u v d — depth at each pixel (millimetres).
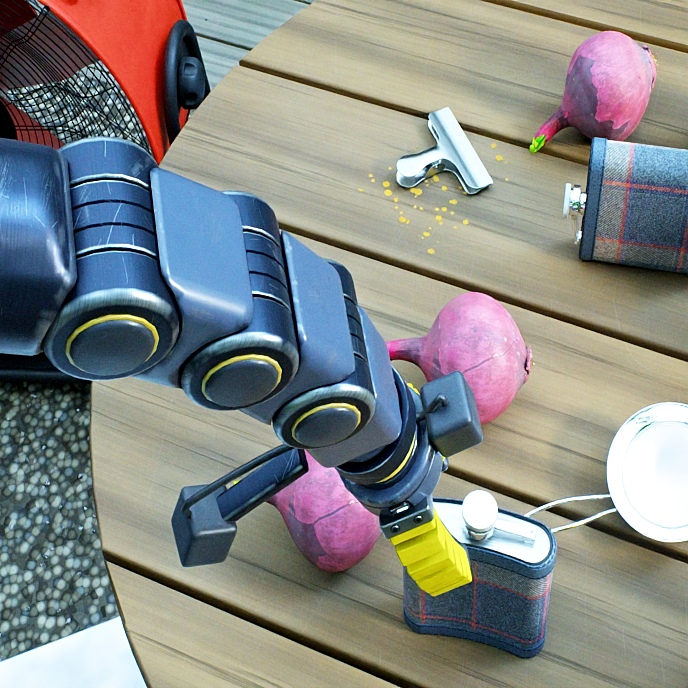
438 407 553
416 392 570
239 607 799
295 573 807
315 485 761
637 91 937
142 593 807
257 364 425
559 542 807
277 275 437
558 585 791
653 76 950
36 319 378
